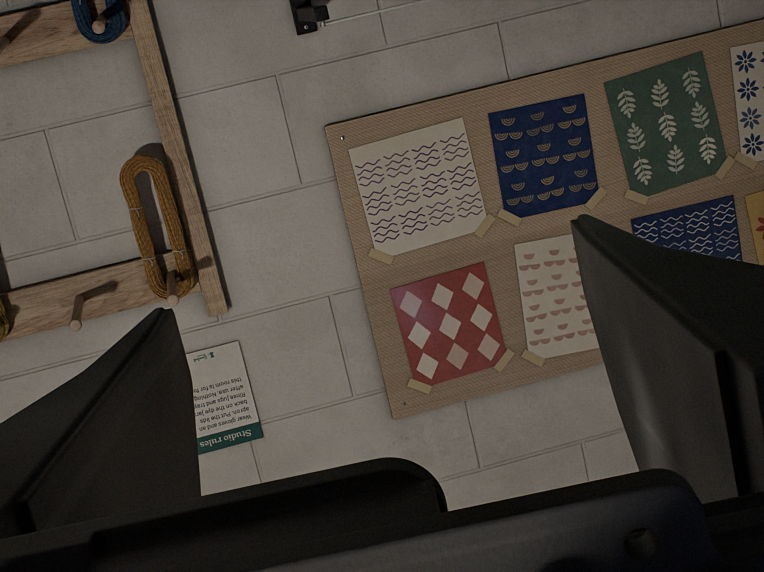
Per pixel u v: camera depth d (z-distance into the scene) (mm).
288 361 2653
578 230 180
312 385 2672
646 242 163
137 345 171
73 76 2470
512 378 2728
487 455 2768
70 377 2585
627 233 170
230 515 110
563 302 2710
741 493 124
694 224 2724
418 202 2616
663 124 2669
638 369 159
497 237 2660
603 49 2632
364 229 2610
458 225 2639
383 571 97
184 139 2528
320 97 2556
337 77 2553
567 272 2699
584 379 2770
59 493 132
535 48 2608
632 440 174
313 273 2625
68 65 2464
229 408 2647
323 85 2552
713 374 123
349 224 2603
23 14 2412
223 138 2540
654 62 2641
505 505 98
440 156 2604
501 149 2622
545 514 96
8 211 2500
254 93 2533
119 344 173
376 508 106
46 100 2470
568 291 2707
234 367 2631
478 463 2768
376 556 97
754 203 2737
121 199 2531
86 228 2531
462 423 2744
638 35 2638
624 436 2812
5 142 2473
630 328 158
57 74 2464
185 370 190
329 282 2634
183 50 2494
